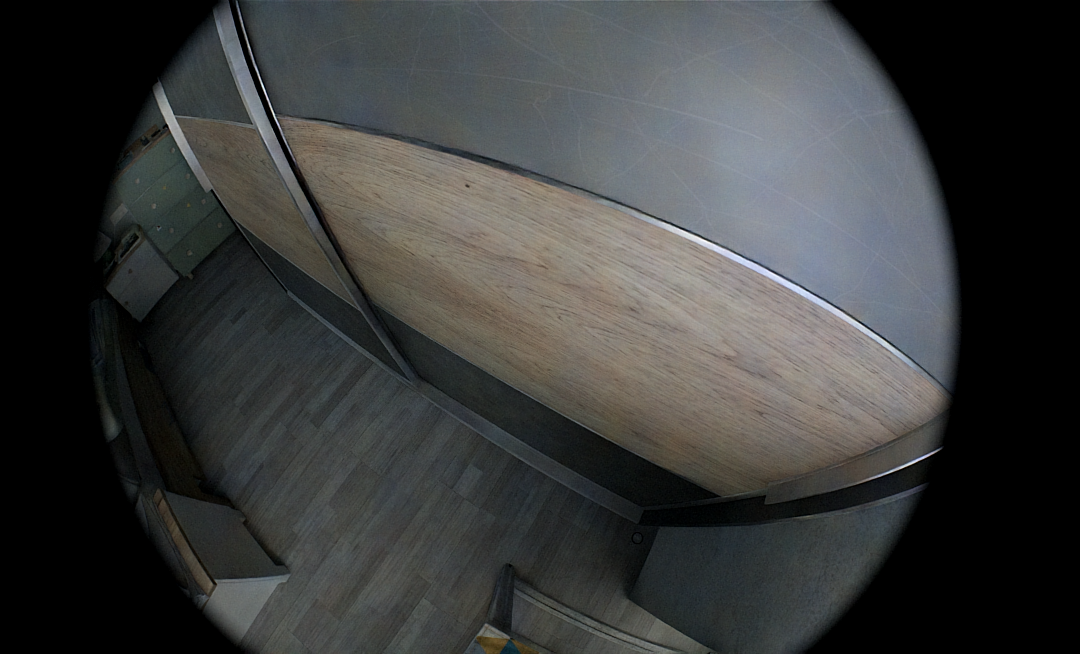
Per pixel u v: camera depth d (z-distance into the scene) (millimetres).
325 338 1450
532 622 841
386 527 1005
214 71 302
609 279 295
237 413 1197
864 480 224
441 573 928
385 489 1084
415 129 277
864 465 234
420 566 937
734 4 99
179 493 692
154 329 1426
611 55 154
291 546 916
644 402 429
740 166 161
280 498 1016
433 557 958
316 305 1200
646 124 175
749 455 382
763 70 116
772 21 95
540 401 656
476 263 396
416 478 1116
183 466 846
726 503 546
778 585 370
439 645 778
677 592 653
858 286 158
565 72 175
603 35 147
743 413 326
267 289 1623
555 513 1061
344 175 406
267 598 732
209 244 1683
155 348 1347
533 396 655
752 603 397
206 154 648
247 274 1693
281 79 308
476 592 897
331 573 884
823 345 206
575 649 782
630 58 150
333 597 832
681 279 249
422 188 340
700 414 376
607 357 395
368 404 1274
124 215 1170
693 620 514
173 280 1514
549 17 151
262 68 306
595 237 267
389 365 1192
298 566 877
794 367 239
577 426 653
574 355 436
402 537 990
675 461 528
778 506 391
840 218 141
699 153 171
